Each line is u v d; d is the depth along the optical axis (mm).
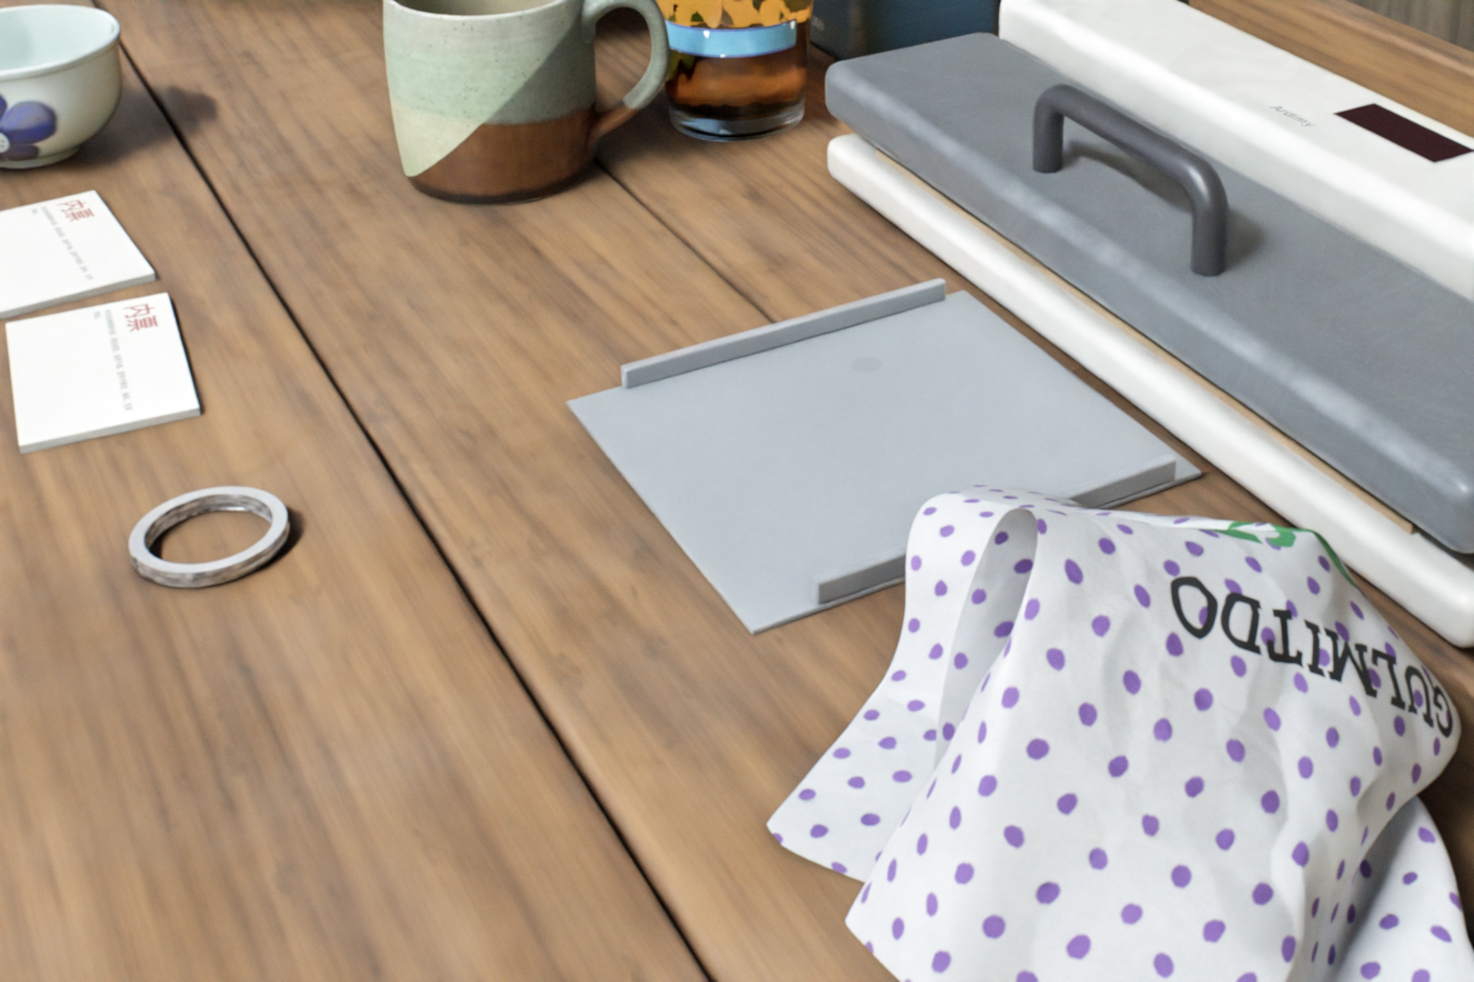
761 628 542
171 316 707
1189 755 403
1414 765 442
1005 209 682
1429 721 452
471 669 529
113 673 528
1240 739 409
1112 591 406
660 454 623
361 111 897
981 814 391
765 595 555
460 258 757
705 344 671
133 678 526
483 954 437
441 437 637
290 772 492
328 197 810
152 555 567
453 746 500
